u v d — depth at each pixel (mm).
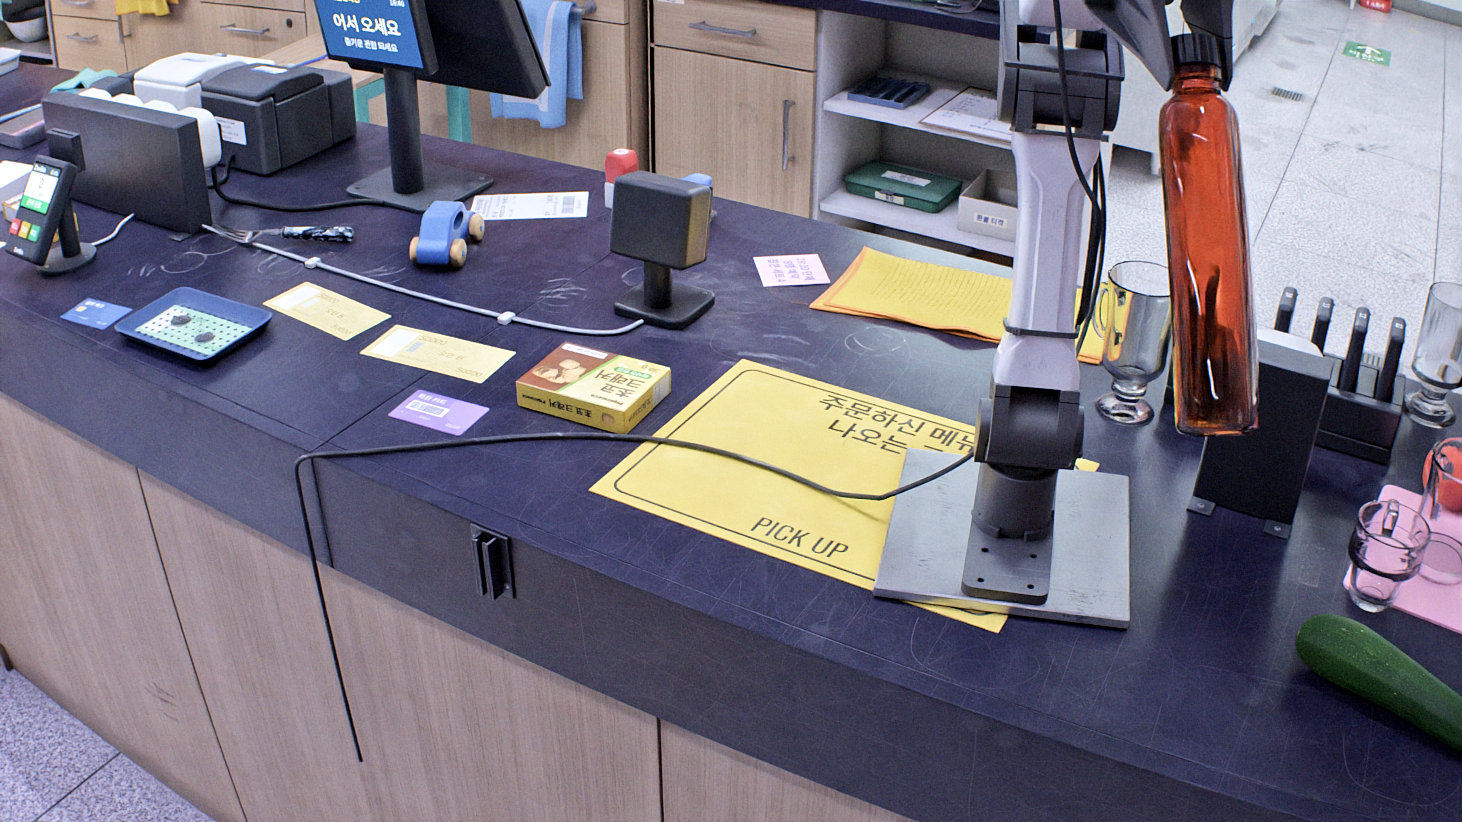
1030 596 1017
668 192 1373
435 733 1373
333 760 1539
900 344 1407
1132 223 3959
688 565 1086
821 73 2855
